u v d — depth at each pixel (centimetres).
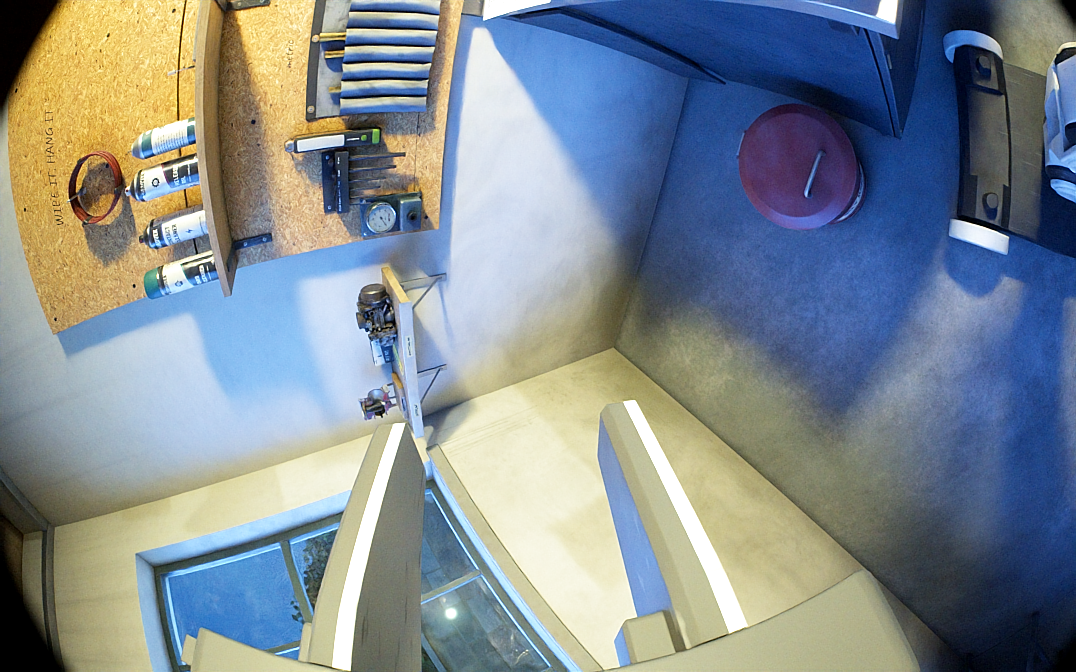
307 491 98.1
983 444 59.9
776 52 49.8
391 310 90.8
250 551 82.0
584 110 103.6
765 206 74.6
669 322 162.1
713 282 139.3
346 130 65.2
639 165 131.8
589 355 185.0
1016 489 46.0
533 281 133.6
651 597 5.4
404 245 95.1
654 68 107.5
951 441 70.6
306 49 48.4
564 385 165.7
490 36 73.2
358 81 58.8
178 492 74.9
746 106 105.7
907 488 84.6
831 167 58.9
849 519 104.8
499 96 85.7
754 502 125.8
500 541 102.3
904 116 54.1
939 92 50.8
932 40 43.9
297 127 57.6
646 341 175.8
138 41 19.6
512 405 150.5
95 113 19.9
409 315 85.4
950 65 43.2
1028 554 34.1
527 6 54.4
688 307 152.0
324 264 82.7
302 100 54.8
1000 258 50.5
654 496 6.2
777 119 64.8
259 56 42.6
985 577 49.1
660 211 150.4
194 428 73.7
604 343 187.4
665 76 112.3
